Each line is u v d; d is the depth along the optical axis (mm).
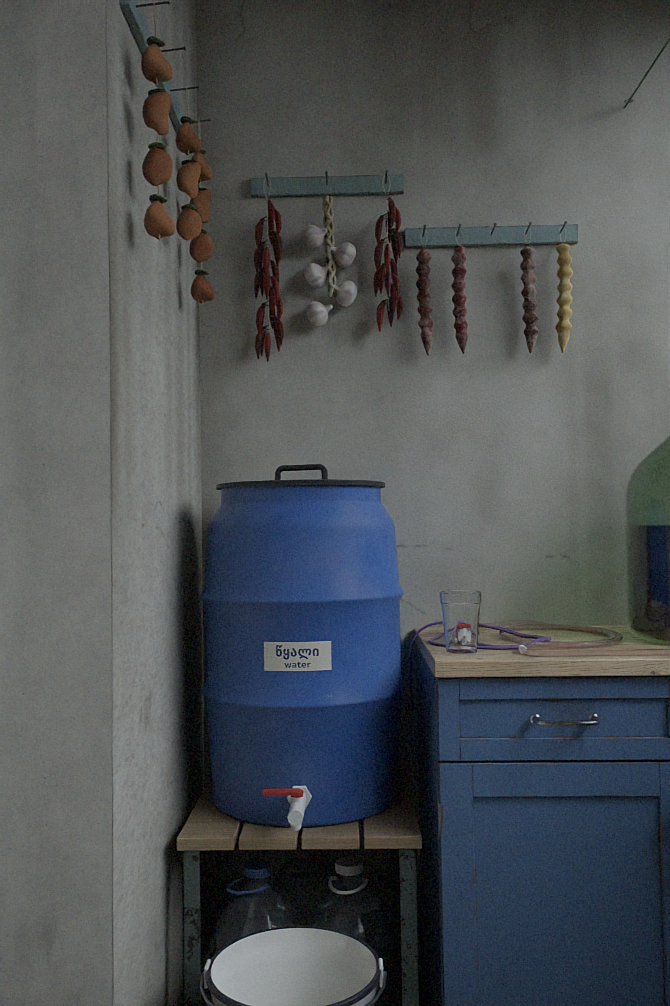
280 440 1968
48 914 1213
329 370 1971
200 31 2001
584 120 1976
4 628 1226
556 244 1969
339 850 1937
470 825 1474
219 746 1620
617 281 1963
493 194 1975
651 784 1470
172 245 1689
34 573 1228
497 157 1978
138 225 1416
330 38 1994
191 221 1592
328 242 1932
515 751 1476
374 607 1599
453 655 1526
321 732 1543
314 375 1971
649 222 1966
